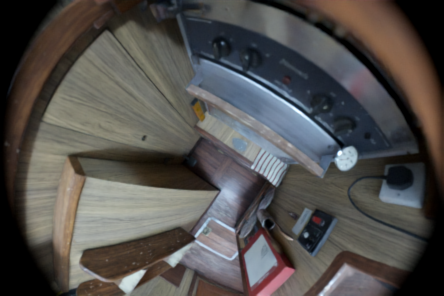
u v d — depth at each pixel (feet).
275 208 1.764
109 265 0.555
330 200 0.885
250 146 2.261
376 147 0.456
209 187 2.592
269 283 0.645
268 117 1.095
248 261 1.124
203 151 3.105
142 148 1.274
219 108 0.983
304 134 0.936
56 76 0.204
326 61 0.363
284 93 0.743
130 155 1.118
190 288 1.819
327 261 0.499
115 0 0.182
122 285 0.710
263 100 0.913
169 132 1.644
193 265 2.539
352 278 2.057
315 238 0.713
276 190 2.145
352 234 0.476
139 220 1.058
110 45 0.375
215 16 0.443
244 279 1.038
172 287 1.630
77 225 0.439
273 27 0.374
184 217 2.001
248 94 0.962
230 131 2.309
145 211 1.095
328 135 0.732
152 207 1.171
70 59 0.228
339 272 0.363
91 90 0.436
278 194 1.978
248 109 1.195
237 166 3.043
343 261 0.396
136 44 0.514
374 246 0.282
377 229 0.327
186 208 1.893
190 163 2.640
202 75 1.064
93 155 0.656
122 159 1.022
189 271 2.395
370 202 0.479
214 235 2.735
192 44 0.750
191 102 1.627
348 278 2.094
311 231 0.806
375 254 0.246
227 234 2.741
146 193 1.020
